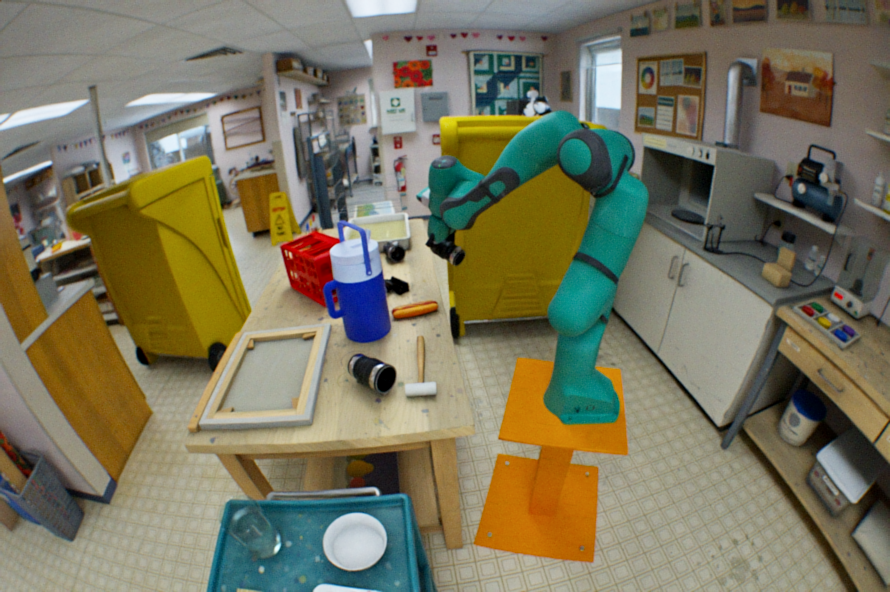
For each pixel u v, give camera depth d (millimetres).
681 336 1696
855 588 543
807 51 940
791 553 841
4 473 603
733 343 1322
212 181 1897
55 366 989
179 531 1105
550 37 3598
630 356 2079
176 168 1562
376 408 807
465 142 1710
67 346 1088
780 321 1132
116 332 2512
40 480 850
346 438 729
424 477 1226
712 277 1428
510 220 1934
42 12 511
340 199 2768
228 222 5403
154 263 1638
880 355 712
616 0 2061
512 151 768
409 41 3448
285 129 4019
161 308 1800
